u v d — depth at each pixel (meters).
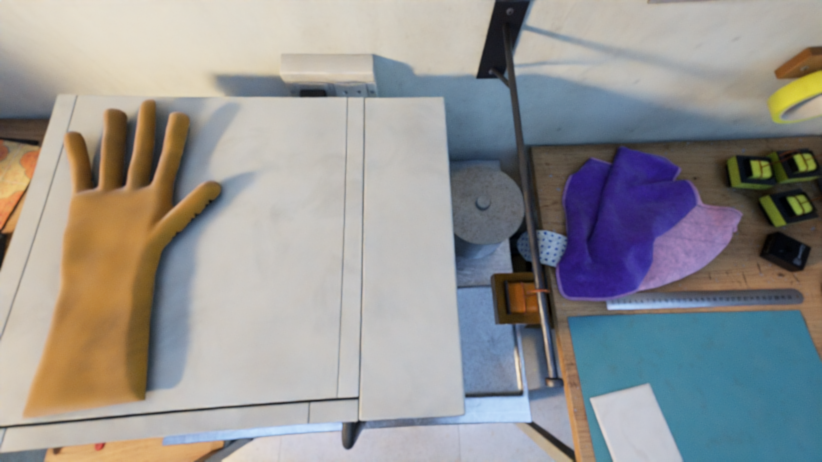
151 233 0.352
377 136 0.411
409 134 0.412
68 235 0.347
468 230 0.564
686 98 0.586
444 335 0.345
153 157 0.395
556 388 1.260
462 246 0.608
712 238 0.612
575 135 0.676
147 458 1.005
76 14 0.409
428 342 0.343
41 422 0.331
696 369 0.579
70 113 0.409
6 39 0.441
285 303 0.351
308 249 0.368
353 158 0.401
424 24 0.424
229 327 0.344
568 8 0.413
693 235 0.617
